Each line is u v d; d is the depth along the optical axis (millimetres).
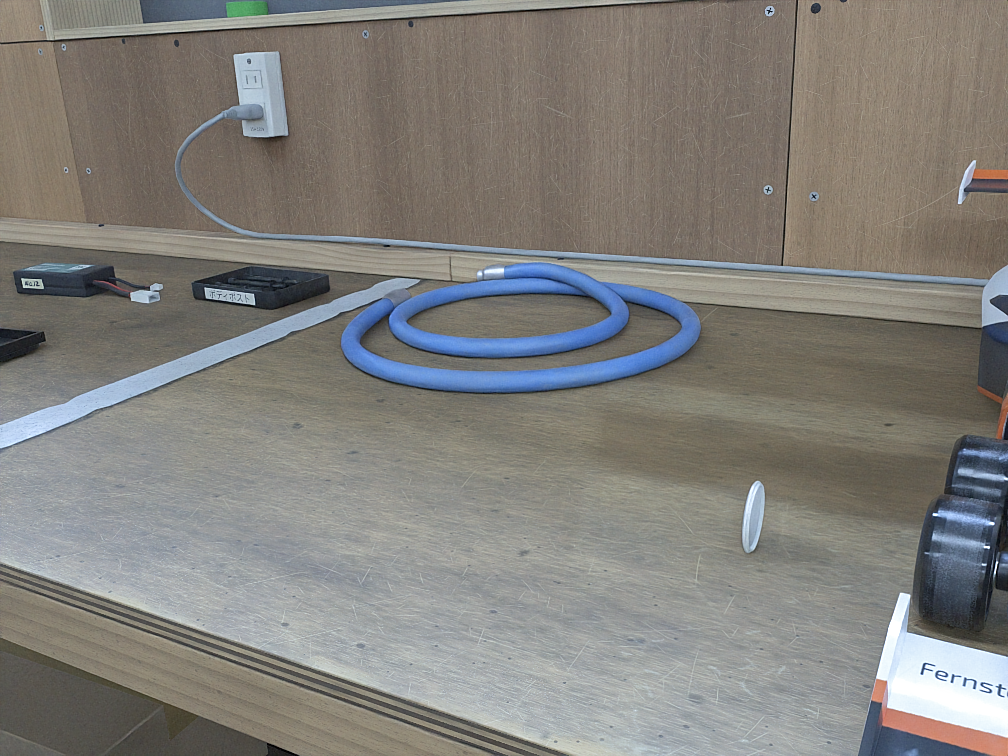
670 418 610
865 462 535
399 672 370
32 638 475
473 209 993
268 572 446
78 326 885
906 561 433
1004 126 741
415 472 547
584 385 669
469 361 738
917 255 800
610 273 906
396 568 445
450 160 988
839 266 833
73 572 454
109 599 430
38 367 768
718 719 337
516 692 356
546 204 951
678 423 601
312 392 684
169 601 426
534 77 915
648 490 512
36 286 1011
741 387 659
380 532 480
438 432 603
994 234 767
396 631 397
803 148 817
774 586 418
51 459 586
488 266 953
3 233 1334
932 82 755
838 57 782
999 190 624
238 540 477
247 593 430
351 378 711
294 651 386
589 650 379
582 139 911
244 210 1147
